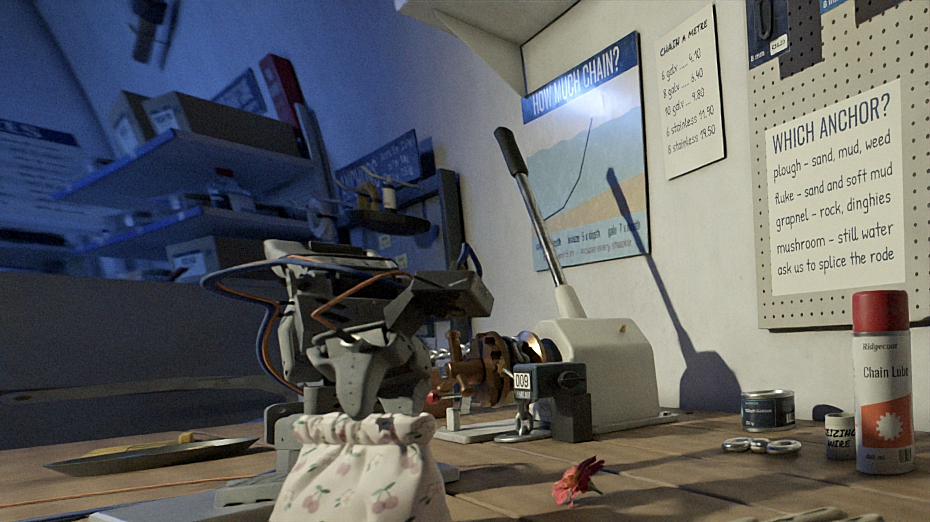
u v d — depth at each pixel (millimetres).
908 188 876
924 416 902
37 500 840
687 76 1250
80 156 5301
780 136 1051
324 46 2795
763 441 752
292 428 654
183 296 2783
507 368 939
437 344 2377
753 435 900
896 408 620
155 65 4312
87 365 2691
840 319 975
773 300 1082
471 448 906
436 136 2234
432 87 2205
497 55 1704
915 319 876
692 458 746
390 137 2523
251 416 2864
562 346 998
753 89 1093
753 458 730
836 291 978
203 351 2801
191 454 988
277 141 3036
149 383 2497
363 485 450
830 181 977
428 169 2314
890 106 892
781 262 1063
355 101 2702
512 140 1275
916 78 861
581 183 1566
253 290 2870
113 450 1185
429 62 2192
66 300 2678
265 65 3109
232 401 2837
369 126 2649
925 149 855
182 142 2880
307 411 600
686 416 1160
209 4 3514
